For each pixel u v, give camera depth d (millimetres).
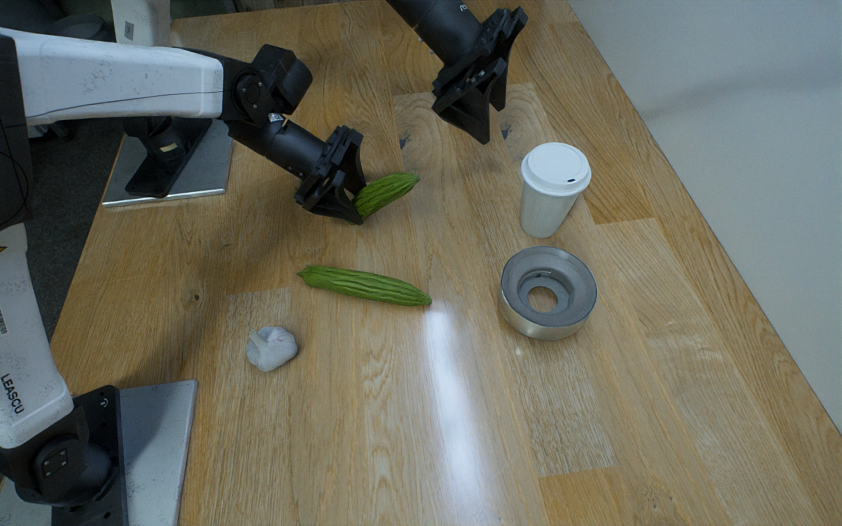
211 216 724
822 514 470
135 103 373
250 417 544
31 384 373
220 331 609
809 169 509
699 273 637
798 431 516
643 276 637
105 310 633
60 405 397
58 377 394
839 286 492
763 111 560
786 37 516
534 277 619
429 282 642
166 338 606
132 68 360
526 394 549
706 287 624
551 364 569
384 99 878
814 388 539
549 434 522
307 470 509
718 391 544
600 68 913
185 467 513
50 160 2146
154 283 656
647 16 767
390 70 931
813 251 517
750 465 498
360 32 1016
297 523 480
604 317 604
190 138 799
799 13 497
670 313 604
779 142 543
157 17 552
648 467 500
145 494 490
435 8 463
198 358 588
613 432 522
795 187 529
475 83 474
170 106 403
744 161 600
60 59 310
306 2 1849
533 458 509
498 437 522
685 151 715
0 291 328
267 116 502
